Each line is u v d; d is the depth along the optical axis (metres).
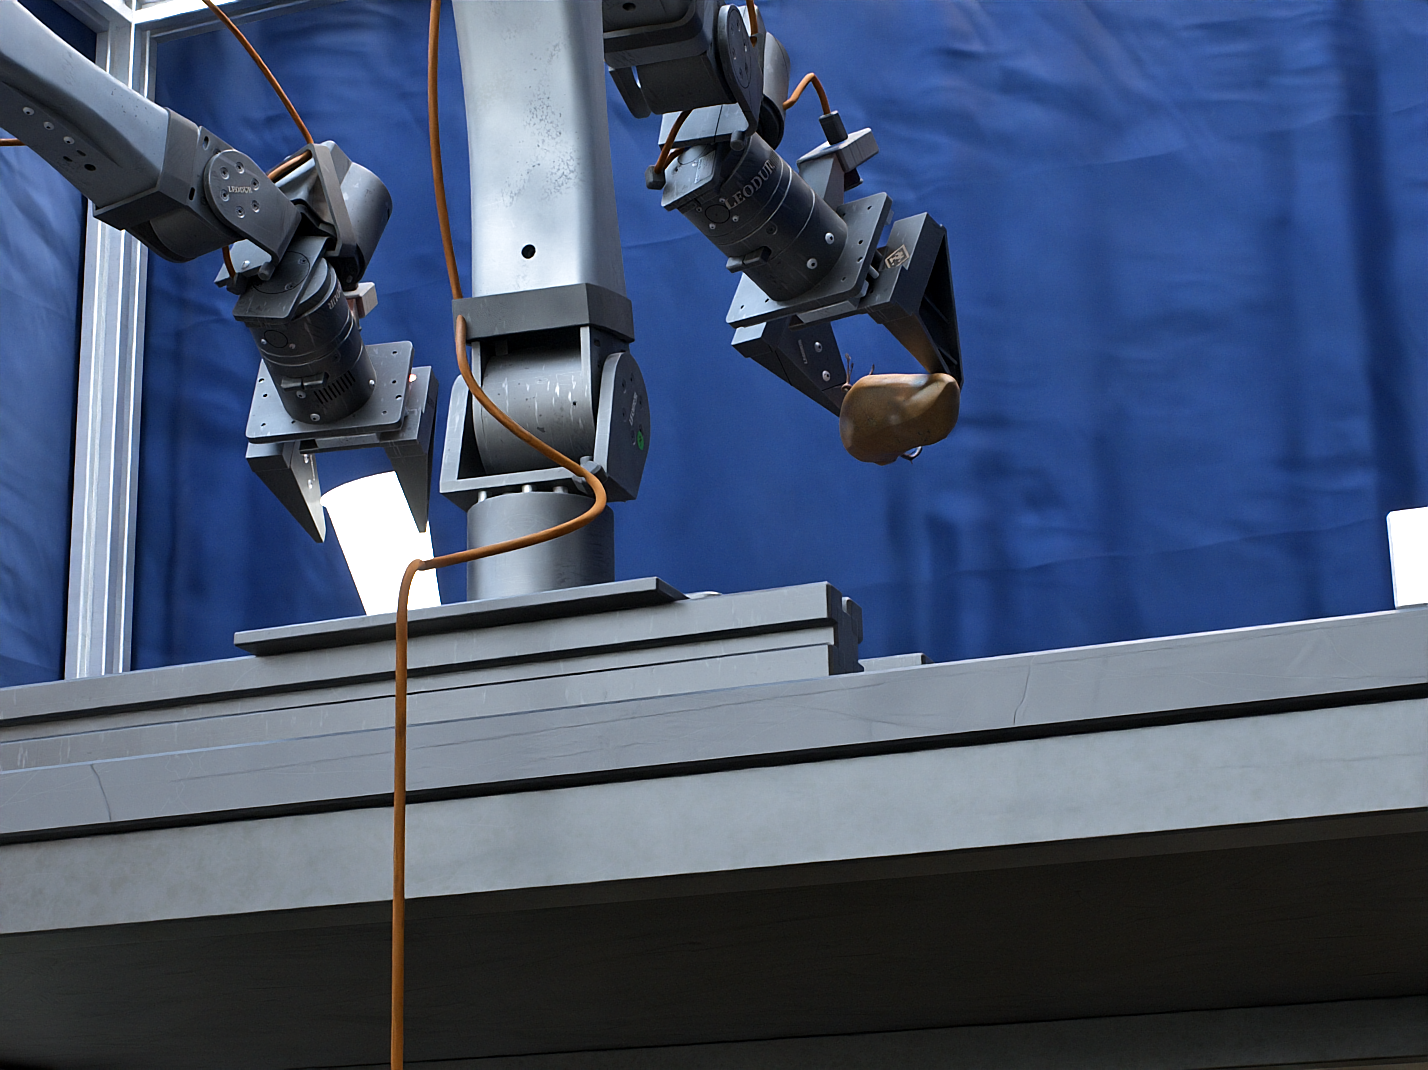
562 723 1.022
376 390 1.675
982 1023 1.835
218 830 1.079
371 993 1.613
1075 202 2.035
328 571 2.201
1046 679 0.954
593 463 1.124
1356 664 0.913
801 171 1.570
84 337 2.296
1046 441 1.994
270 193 1.579
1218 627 1.915
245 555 2.245
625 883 1.008
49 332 2.270
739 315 1.556
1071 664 0.952
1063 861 0.982
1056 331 2.013
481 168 1.183
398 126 2.298
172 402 2.314
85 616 2.229
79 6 2.330
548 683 1.042
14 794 1.109
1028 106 2.070
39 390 2.248
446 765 1.036
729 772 1.002
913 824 0.969
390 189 2.285
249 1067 2.017
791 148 2.139
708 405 2.107
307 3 2.333
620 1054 1.932
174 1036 1.812
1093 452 1.979
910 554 2.020
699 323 2.129
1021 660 0.959
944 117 2.088
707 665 1.018
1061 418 1.994
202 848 1.080
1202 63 2.024
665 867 1.002
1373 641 0.913
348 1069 2.012
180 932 1.102
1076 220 2.031
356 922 1.086
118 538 2.245
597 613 1.042
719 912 1.338
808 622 1.008
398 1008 0.957
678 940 1.428
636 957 1.487
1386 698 0.918
